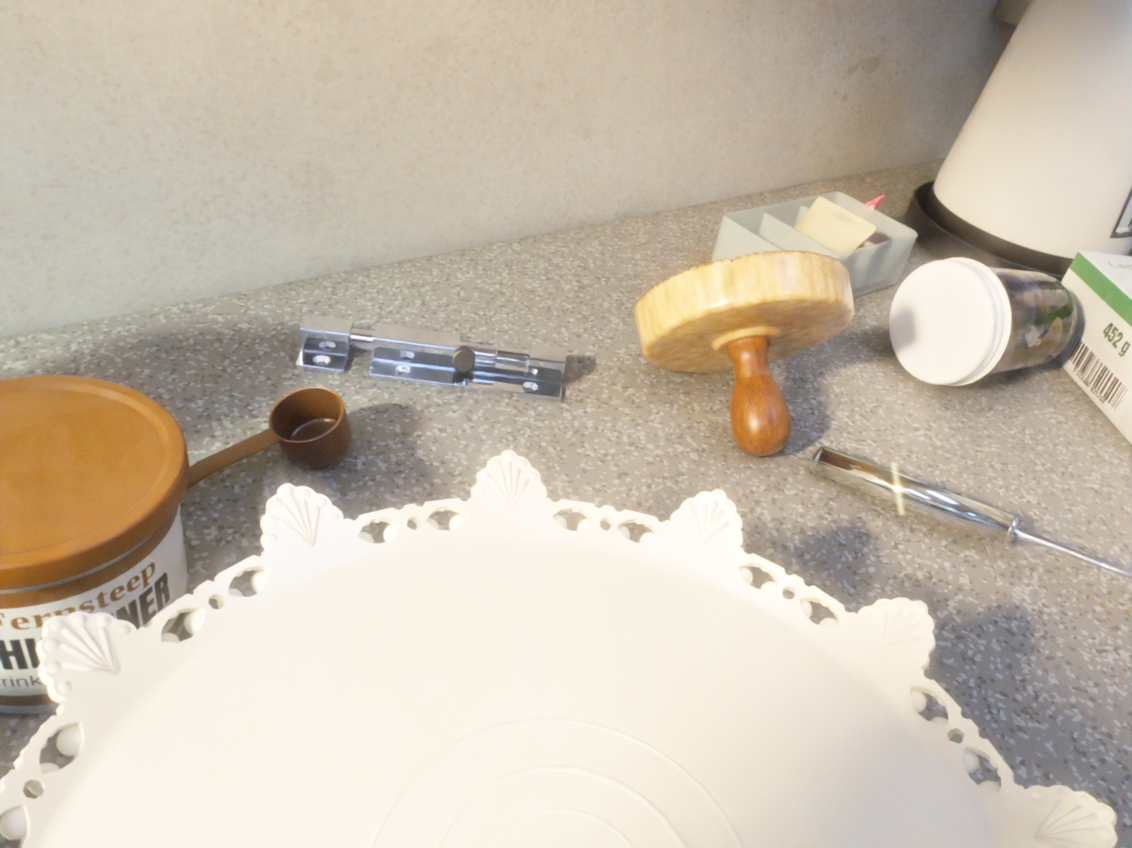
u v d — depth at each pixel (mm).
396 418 451
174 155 463
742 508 441
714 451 474
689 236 678
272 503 287
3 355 439
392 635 273
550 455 449
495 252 606
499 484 319
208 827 220
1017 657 394
